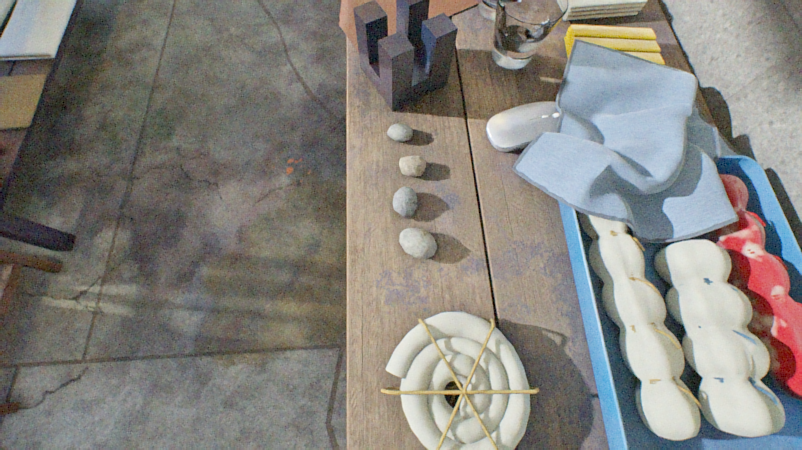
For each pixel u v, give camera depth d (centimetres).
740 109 42.3
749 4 40.6
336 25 164.4
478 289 36.2
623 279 33.0
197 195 131.1
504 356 31.2
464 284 36.4
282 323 114.7
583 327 34.9
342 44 160.1
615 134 40.0
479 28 49.9
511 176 41.1
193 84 150.2
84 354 110.4
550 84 46.3
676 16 50.7
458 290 36.1
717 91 45.1
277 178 134.3
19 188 130.9
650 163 35.9
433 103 44.9
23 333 112.2
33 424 103.0
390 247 37.7
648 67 44.1
